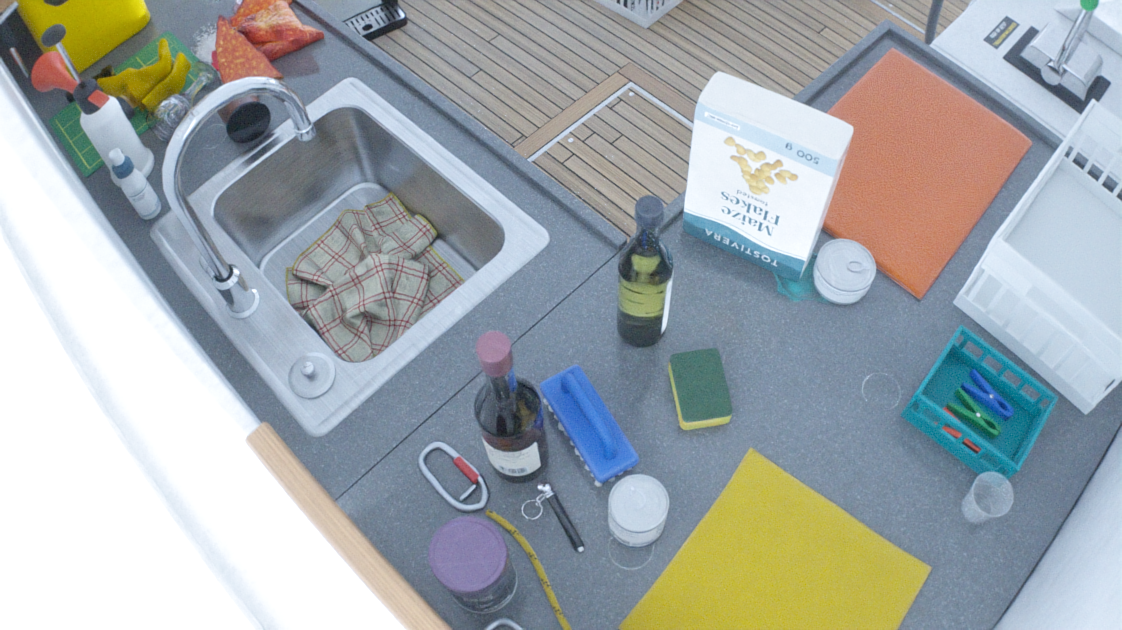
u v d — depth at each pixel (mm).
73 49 1444
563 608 1007
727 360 1153
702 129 1050
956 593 988
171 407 1169
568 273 1225
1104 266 1198
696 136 1067
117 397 1179
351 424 1128
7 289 1210
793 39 2714
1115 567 704
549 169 2477
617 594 1013
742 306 1191
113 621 961
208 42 1503
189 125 929
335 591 1042
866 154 1302
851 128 991
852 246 1191
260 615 1027
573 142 2522
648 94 2605
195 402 1172
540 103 2601
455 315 1195
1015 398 1093
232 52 1401
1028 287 1037
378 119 1376
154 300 629
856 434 1096
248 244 1433
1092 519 906
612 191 2433
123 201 1329
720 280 1212
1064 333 1032
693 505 1062
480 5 2834
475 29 2775
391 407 1138
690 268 1223
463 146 1342
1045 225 1237
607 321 1187
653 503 985
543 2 2828
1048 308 1167
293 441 1119
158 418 1161
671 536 1044
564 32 2750
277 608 1032
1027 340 1143
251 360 1174
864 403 1116
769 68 2650
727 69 2650
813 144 980
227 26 1393
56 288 1277
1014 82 1419
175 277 1250
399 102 1394
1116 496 872
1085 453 1062
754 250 1195
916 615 979
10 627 951
